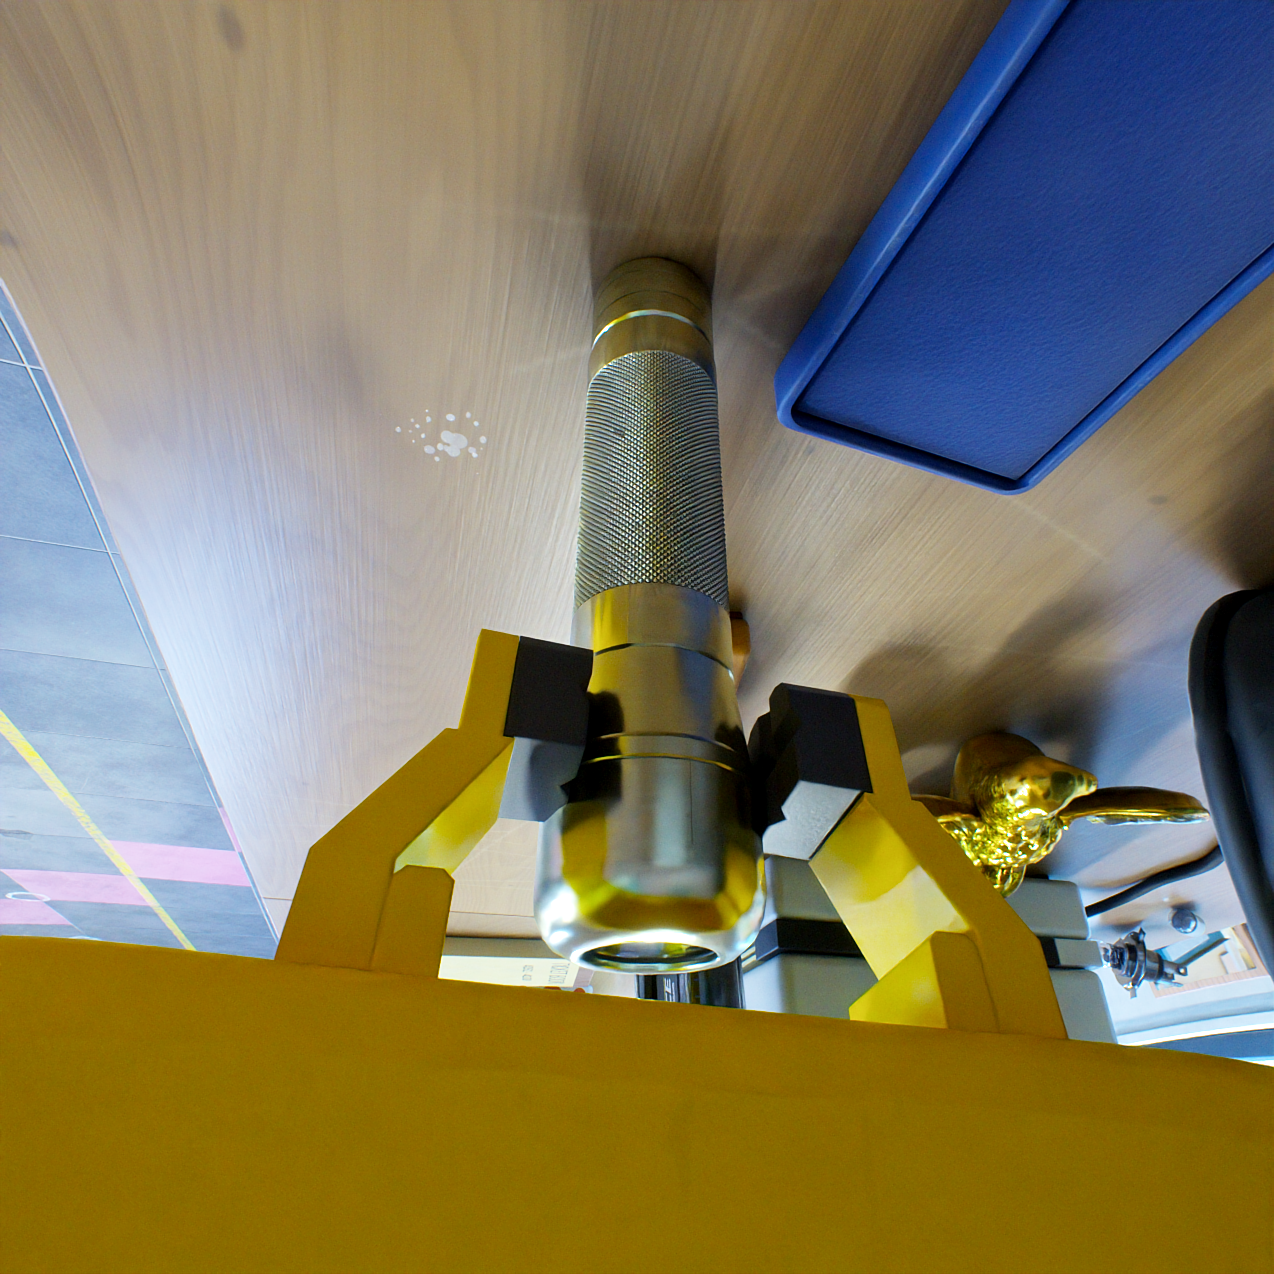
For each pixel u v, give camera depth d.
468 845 0.099
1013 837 0.306
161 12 0.131
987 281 0.156
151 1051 0.057
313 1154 0.055
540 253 0.164
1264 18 0.124
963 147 0.134
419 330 0.179
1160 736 0.346
